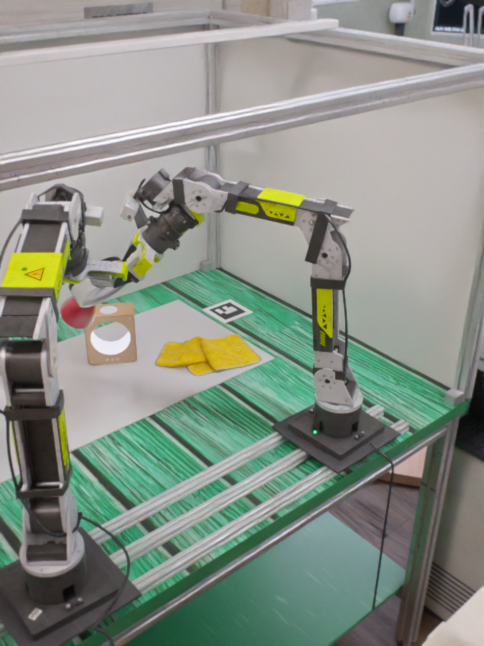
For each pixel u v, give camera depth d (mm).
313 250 1283
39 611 1081
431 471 1745
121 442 1493
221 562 1245
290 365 1754
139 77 1835
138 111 1870
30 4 1820
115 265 1254
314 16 4376
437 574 2061
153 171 1971
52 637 1060
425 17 5318
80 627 1075
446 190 1518
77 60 1711
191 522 1287
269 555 2032
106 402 1609
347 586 1941
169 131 840
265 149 1909
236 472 1416
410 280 1669
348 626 1832
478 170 1445
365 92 1031
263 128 932
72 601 1088
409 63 1490
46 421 1041
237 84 1913
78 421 1548
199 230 2159
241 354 1784
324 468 1398
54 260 1011
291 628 1825
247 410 1593
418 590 1910
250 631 1816
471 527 1905
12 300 954
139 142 819
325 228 1255
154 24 1772
